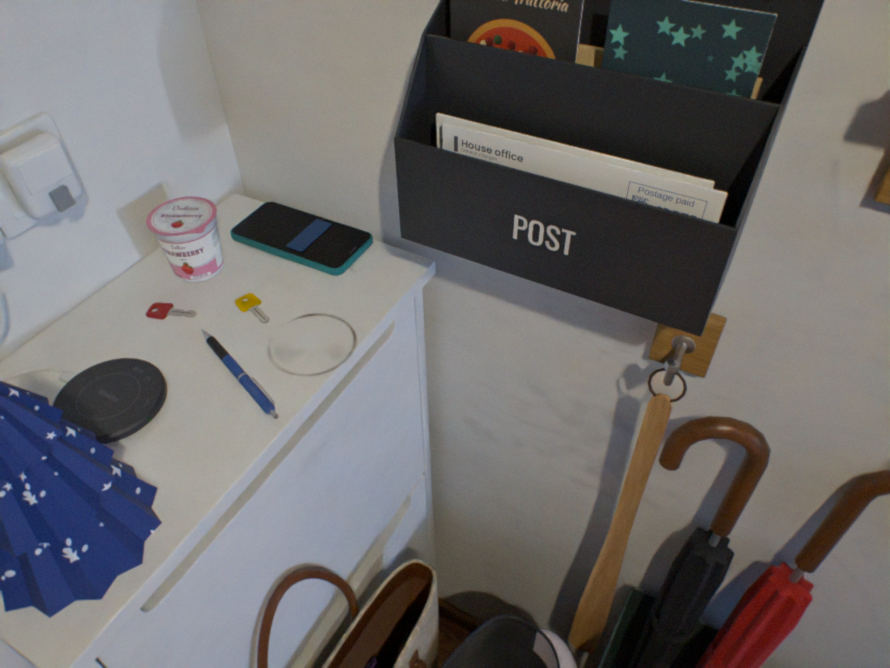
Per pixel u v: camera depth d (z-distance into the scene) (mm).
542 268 555
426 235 597
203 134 765
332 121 707
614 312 679
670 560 896
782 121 490
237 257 745
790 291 570
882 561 710
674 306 513
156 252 753
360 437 756
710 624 944
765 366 630
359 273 722
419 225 594
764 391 648
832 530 676
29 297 643
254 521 614
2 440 401
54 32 581
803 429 654
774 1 444
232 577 613
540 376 795
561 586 1088
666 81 477
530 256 553
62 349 646
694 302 502
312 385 609
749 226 553
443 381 897
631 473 727
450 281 770
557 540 1006
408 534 1026
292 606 746
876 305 541
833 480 675
